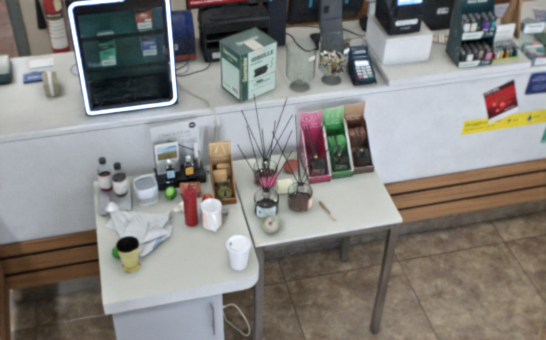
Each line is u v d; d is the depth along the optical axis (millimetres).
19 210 3083
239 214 2891
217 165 2988
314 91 3111
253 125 3098
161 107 3003
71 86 3112
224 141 2939
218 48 3229
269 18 3197
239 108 3021
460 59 3186
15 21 4336
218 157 2986
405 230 3843
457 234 3883
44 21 4295
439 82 3199
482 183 3689
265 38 2988
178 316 2712
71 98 3043
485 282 3627
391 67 3203
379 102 3188
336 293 3558
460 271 3681
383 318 3444
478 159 3586
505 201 3829
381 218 2886
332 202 2953
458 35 3161
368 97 3154
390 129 3309
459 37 3154
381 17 3194
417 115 3294
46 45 4499
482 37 3275
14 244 3185
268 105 3048
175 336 2785
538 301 3539
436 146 3454
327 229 2834
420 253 3772
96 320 3410
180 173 3010
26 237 3190
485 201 3788
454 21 3182
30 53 4507
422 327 3407
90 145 2956
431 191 3633
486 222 3957
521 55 3298
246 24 3186
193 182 2976
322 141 3099
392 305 3505
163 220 2819
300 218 2879
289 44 3410
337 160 3034
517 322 3438
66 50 4425
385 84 3161
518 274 3671
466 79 3227
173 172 2951
